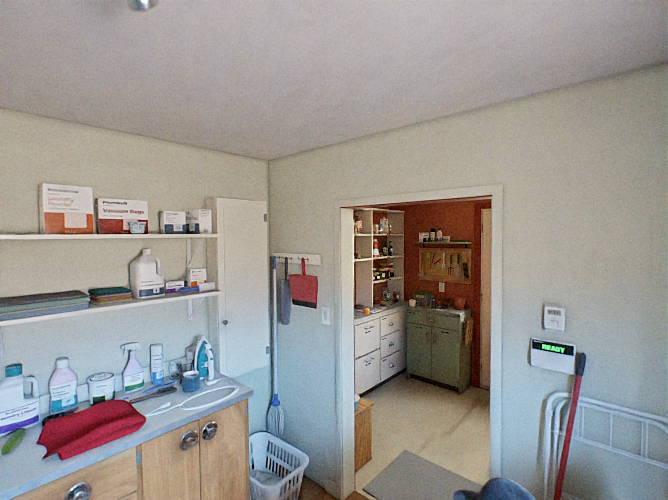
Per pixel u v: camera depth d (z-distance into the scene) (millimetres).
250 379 2586
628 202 1257
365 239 3975
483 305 3853
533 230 1466
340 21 942
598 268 1322
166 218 1946
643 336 1241
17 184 1597
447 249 4092
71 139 1746
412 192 1845
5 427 1485
